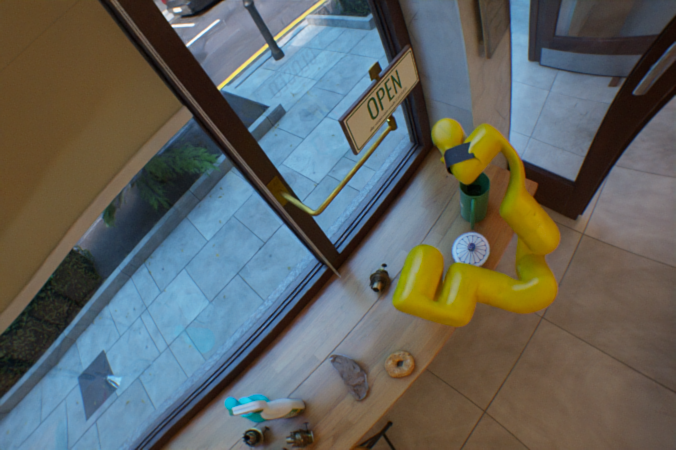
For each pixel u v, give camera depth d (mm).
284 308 1077
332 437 776
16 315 457
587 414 1050
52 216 466
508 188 637
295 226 844
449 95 998
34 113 396
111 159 507
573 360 1143
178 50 539
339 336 987
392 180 1205
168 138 553
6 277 435
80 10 385
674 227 1268
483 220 997
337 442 761
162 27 504
